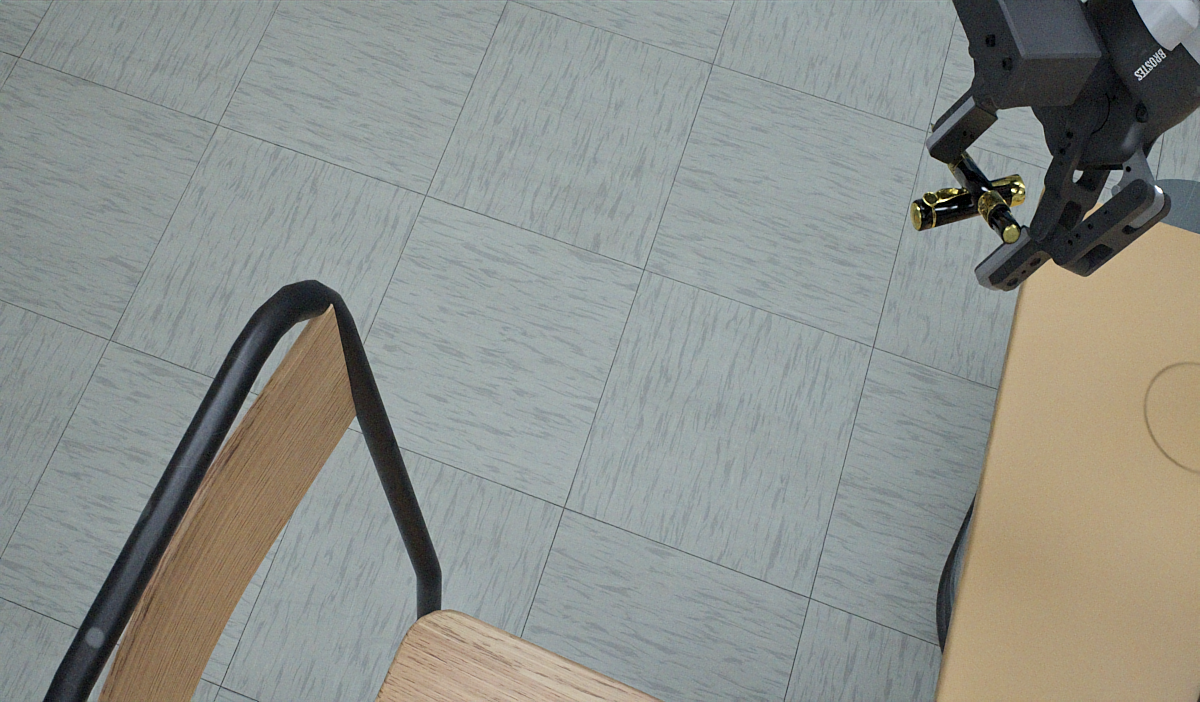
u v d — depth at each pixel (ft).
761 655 6.030
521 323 6.680
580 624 6.082
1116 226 2.739
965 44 7.367
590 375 6.570
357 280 6.772
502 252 6.839
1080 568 3.433
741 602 6.126
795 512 6.297
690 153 7.080
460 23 7.407
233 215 6.917
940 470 6.383
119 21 7.402
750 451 6.417
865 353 6.624
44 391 6.523
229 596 3.656
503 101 7.204
